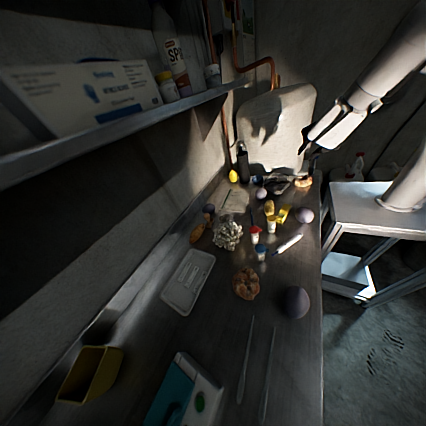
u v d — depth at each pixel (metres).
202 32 0.585
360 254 1.163
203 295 0.427
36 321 0.301
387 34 0.824
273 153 0.819
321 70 1.029
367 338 0.832
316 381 0.257
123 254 0.444
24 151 0.128
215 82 0.480
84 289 0.368
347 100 0.320
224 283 0.435
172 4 0.417
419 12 0.212
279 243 0.481
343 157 1.330
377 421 0.647
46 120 0.171
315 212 0.532
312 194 0.605
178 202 0.624
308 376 0.263
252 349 0.311
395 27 0.799
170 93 0.344
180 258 0.558
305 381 0.260
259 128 0.754
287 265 0.420
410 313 0.854
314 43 0.961
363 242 1.224
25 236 0.270
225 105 0.843
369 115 1.073
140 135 0.430
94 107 0.206
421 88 0.894
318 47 0.965
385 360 0.759
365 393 0.706
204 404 0.240
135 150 0.424
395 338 0.803
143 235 0.496
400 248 1.113
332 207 0.625
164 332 0.385
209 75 0.468
